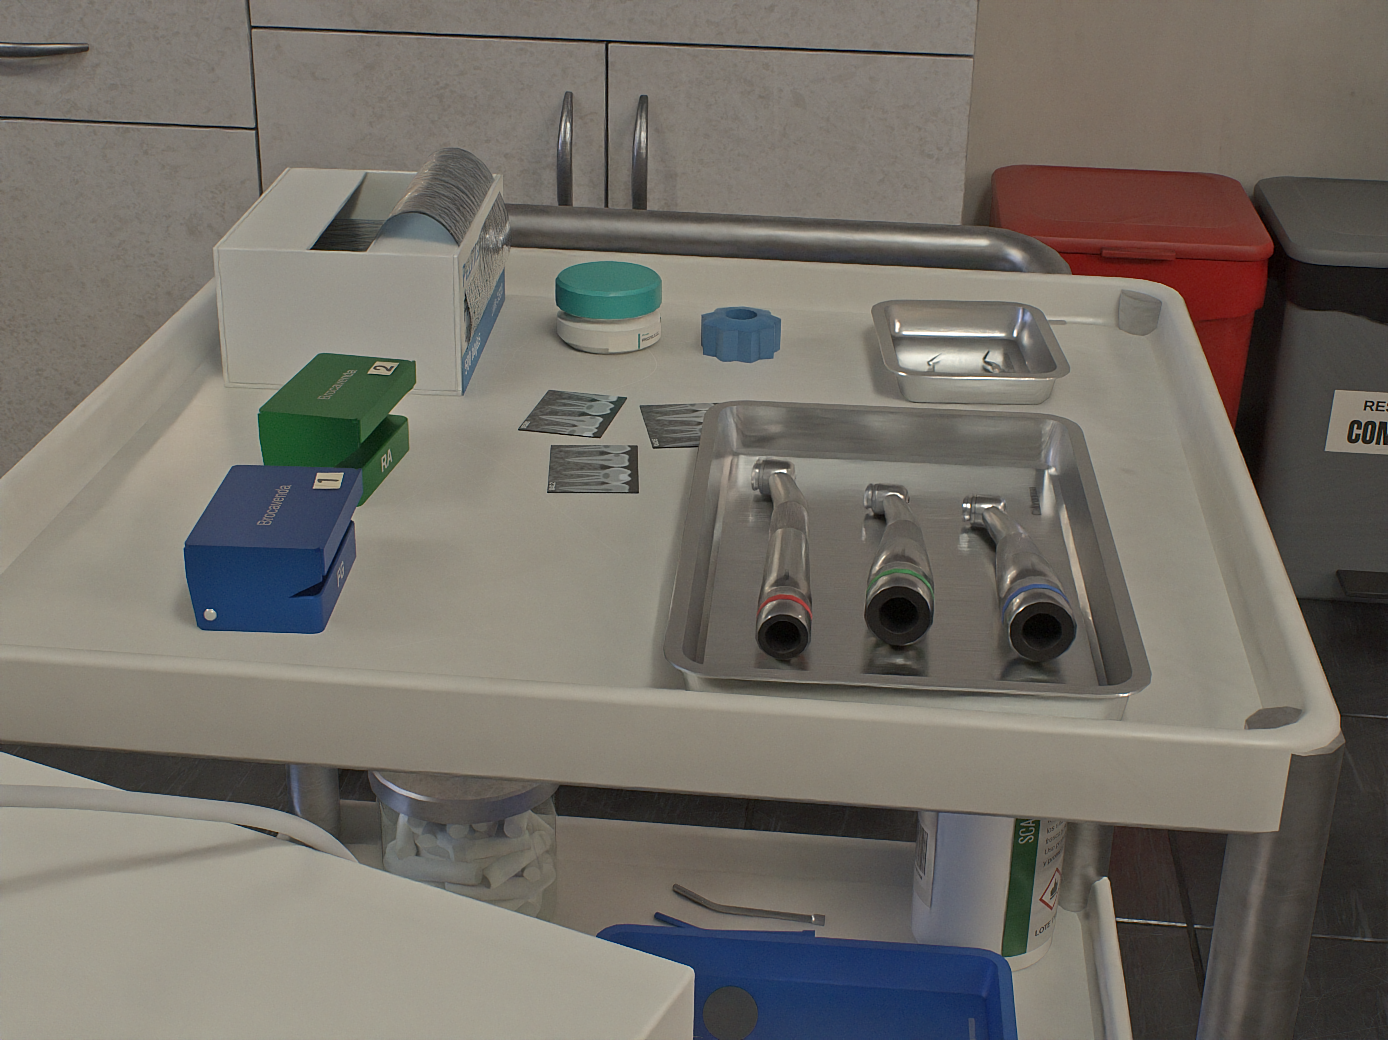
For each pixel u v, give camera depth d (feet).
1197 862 6.084
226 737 1.746
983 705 1.740
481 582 2.012
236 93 6.459
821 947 2.932
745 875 3.201
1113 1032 2.782
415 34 6.347
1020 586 1.877
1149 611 1.982
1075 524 2.114
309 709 1.725
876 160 6.328
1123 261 7.192
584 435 2.365
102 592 1.977
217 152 6.548
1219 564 2.081
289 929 1.376
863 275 2.795
